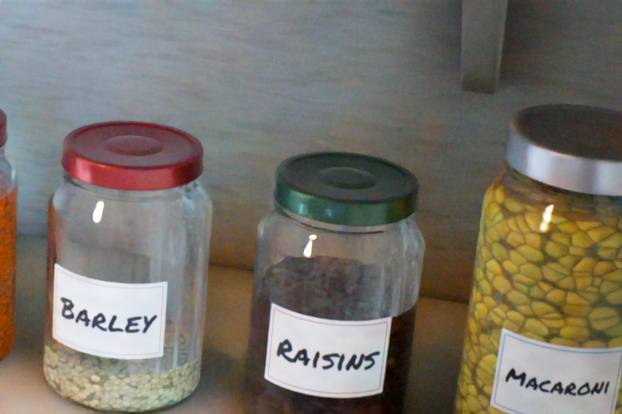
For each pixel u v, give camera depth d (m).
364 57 1.049
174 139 0.926
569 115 0.853
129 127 0.941
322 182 0.874
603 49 1.001
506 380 0.840
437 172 1.061
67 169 0.903
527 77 1.022
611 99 1.011
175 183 0.889
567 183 0.798
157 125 0.943
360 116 1.063
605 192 0.793
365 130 1.066
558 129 0.832
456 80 1.036
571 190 0.797
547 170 0.803
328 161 0.903
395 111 1.055
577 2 0.996
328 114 1.069
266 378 0.896
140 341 0.909
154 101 1.101
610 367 0.821
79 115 1.120
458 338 1.034
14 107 1.132
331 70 1.058
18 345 1.005
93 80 1.108
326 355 0.871
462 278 1.082
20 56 1.117
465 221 1.067
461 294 1.086
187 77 1.088
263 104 1.080
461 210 1.066
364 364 0.873
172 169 0.885
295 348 0.876
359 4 1.038
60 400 0.944
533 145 0.807
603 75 1.007
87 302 0.906
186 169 0.892
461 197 1.062
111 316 0.903
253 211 1.108
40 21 1.104
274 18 1.057
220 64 1.079
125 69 1.099
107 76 1.104
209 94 1.088
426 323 1.053
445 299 1.090
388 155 1.067
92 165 0.885
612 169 0.788
